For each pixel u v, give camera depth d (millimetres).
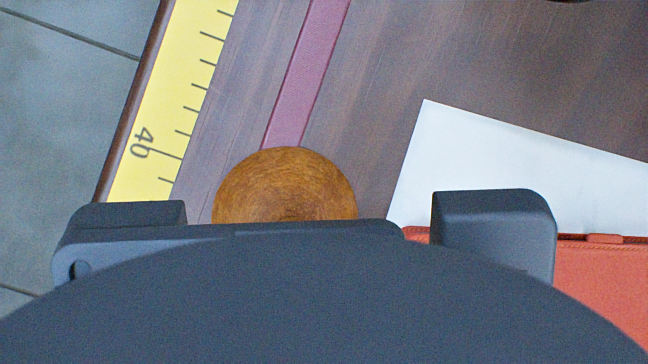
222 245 93
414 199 426
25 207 1334
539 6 415
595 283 425
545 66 421
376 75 414
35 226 1340
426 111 419
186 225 180
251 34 406
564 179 430
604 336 80
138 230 179
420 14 411
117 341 81
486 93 420
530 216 182
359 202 424
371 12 409
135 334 82
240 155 415
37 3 1285
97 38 1300
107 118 1321
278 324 83
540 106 424
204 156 414
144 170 412
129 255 177
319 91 413
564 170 430
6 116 1309
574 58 421
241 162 414
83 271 181
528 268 187
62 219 1341
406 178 424
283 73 411
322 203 411
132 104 408
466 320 82
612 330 80
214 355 79
